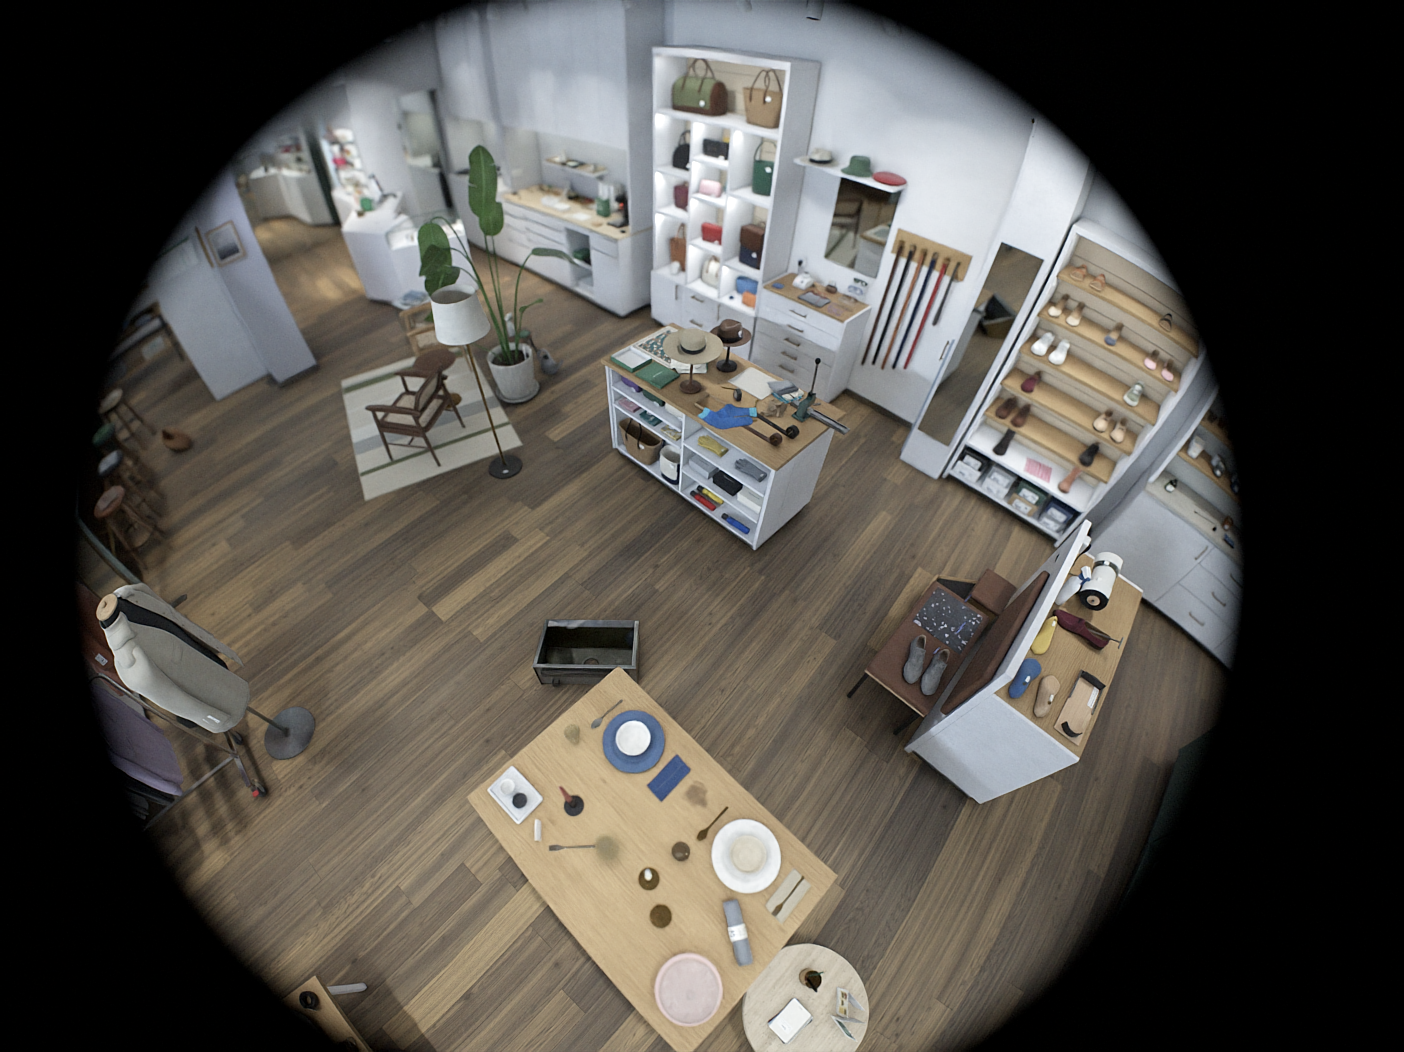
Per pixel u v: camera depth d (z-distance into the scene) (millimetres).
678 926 1770
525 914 2392
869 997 2152
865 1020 1776
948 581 3371
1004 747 2244
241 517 3961
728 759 2869
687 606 3474
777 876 1871
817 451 3398
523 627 3373
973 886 2432
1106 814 2595
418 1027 2049
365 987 2121
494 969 2236
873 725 2980
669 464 3871
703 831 1972
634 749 2151
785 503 3558
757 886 1836
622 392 3752
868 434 4562
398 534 3848
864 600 3506
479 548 3768
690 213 4470
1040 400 3346
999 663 2164
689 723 2994
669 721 2241
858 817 2671
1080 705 2083
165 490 4174
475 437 4509
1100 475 3303
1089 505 3424
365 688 3100
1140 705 2989
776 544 3799
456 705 3048
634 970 1682
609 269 5363
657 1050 2041
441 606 3467
